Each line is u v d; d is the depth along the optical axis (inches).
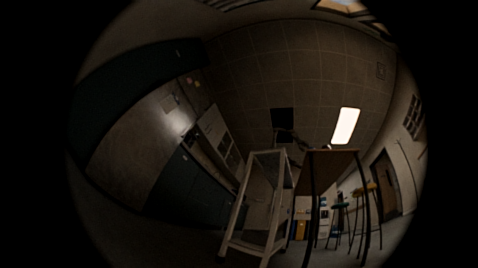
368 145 72.72
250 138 126.67
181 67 35.69
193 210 44.37
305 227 79.61
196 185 48.88
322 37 30.99
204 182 54.74
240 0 11.29
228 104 98.06
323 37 30.61
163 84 27.48
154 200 26.47
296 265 16.10
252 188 141.45
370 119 53.04
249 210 120.27
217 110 82.93
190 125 42.86
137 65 16.27
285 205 111.47
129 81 15.88
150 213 24.62
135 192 18.52
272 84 72.93
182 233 27.40
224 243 19.46
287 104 82.22
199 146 81.46
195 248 19.73
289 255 27.30
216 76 77.59
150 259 4.99
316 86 61.51
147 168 24.21
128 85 16.05
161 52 23.20
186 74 36.57
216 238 40.33
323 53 40.15
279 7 17.09
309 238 14.92
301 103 77.12
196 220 44.79
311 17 20.94
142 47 14.18
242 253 27.36
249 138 127.12
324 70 49.45
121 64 9.98
